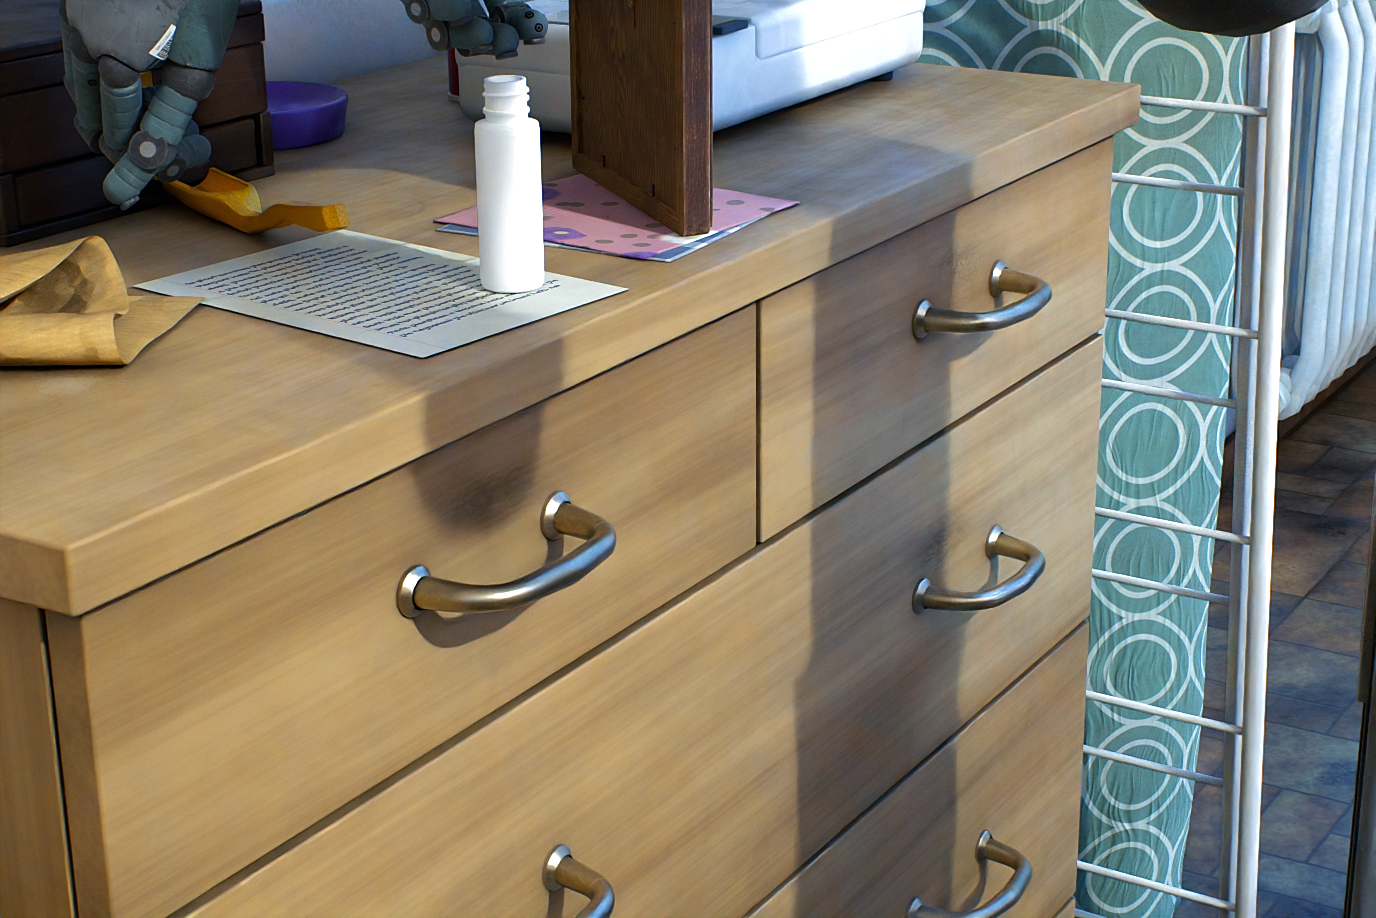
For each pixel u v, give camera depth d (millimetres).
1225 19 651
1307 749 2473
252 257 1076
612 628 1053
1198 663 1800
